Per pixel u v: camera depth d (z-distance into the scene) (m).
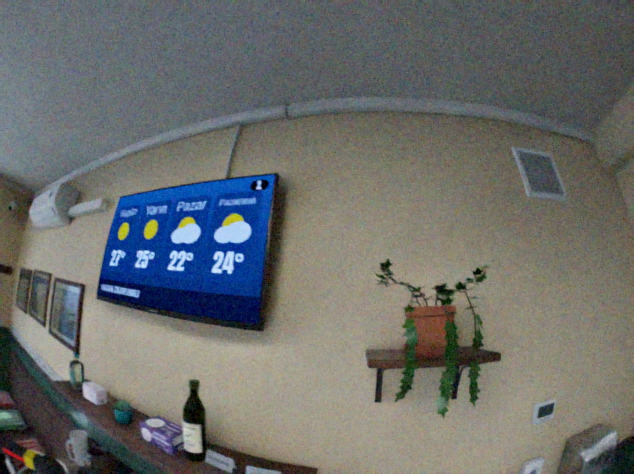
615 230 0.594
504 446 0.507
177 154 1.139
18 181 1.350
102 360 0.875
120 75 0.723
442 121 0.910
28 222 1.598
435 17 0.531
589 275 0.596
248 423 0.702
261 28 0.644
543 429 0.480
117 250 0.926
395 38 0.655
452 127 0.893
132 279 0.859
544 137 0.798
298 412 0.692
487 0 0.395
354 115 0.992
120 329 0.902
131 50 0.617
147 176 1.146
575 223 0.666
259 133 1.057
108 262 0.921
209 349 0.805
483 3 0.413
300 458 0.638
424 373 0.661
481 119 0.882
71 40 0.432
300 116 1.044
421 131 0.911
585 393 0.462
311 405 0.693
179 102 0.973
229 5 0.535
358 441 0.630
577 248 0.639
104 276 0.903
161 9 0.484
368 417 0.651
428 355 0.524
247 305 0.738
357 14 0.580
